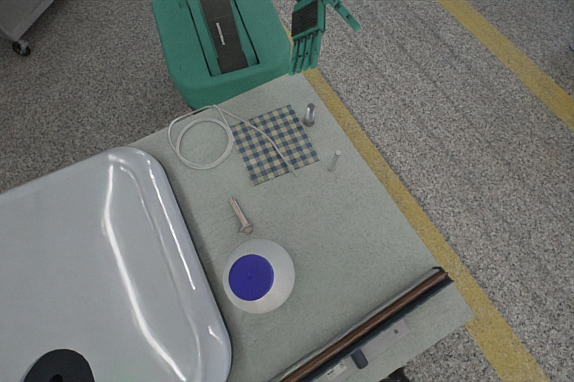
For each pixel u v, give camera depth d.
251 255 0.248
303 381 0.431
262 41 0.991
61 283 0.440
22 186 0.509
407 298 0.461
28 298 0.433
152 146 0.605
